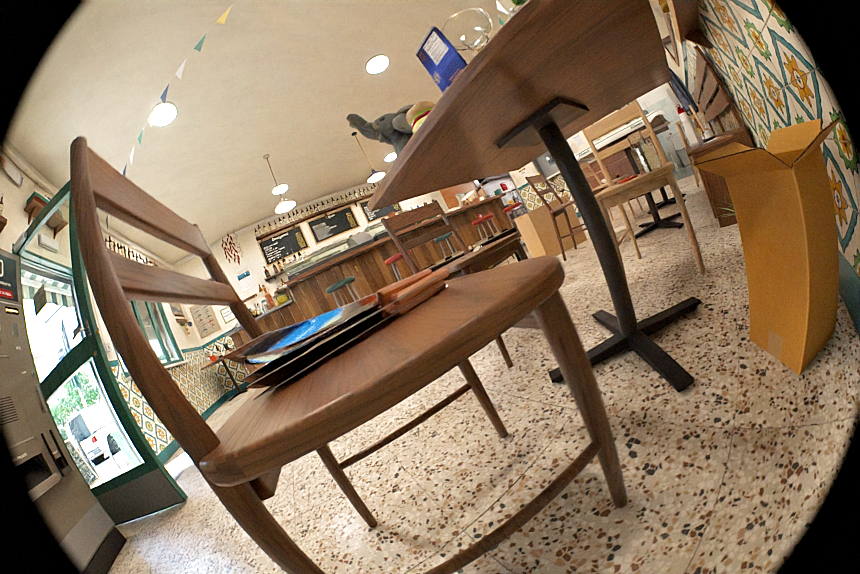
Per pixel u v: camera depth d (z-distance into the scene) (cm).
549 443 50.9
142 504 51.5
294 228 503.4
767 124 25.8
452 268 95.1
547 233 241.1
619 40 24.0
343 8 138.8
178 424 11.7
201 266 404.9
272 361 27.9
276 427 13.4
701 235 92.1
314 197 517.7
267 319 269.3
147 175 167.9
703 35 32.2
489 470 52.0
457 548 34.0
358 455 47.4
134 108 92.4
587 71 34.8
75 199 7.7
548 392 69.2
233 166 271.4
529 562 25.4
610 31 21.6
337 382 17.8
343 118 314.4
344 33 170.3
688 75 108.8
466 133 49.3
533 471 45.4
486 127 49.9
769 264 21.4
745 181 22.1
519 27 20.8
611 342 65.8
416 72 280.4
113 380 63.3
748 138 47.8
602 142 126.5
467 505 44.3
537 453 49.9
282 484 75.1
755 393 21.3
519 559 26.8
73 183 7.3
